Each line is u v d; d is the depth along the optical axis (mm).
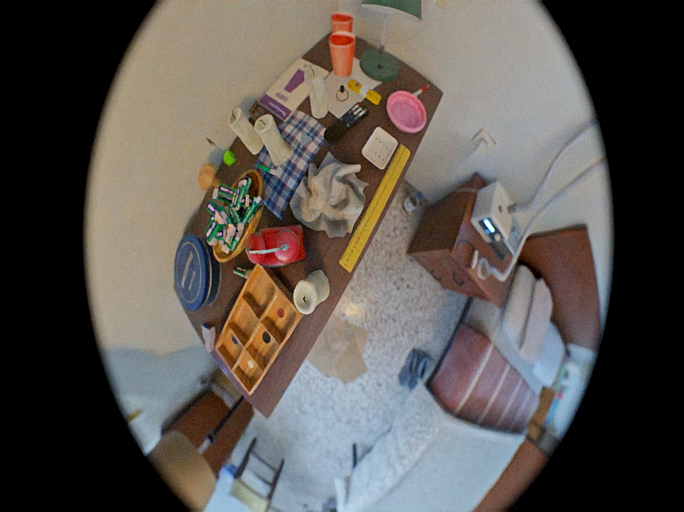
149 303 254
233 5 159
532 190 380
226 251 316
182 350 459
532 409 480
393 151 365
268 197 366
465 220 550
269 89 396
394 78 403
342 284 349
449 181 783
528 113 247
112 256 117
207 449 422
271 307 337
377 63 390
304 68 404
